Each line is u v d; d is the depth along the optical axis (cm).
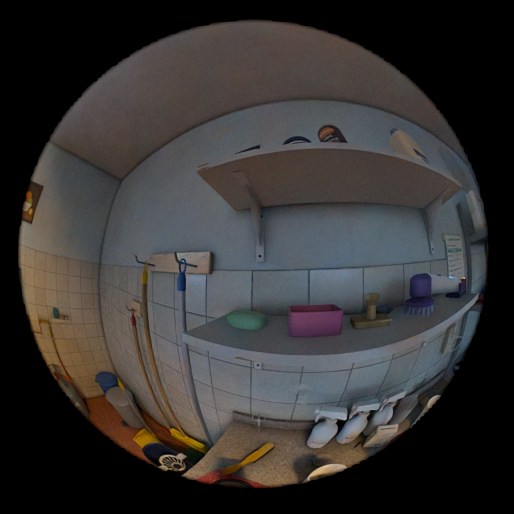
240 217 43.3
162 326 46.4
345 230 33.3
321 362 13.2
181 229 50.4
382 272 27.9
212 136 57.5
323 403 24.5
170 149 70.5
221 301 40.3
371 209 31.4
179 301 34.1
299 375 29.7
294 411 26.3
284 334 21.8
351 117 36.3
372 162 17.0
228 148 51.4
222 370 36.4
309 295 33.5
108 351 70.1
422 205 22.0
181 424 35.7
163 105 42.0
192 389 29.2
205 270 41.4
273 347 17.1
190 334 19.7
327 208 35.7
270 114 49.5
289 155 20.5
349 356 12.2
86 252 70.1
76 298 52.9
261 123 49.5
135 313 51.3
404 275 25.1
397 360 19.7
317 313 19.8
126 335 56.3
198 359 39.5
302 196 33.7
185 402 37.9
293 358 14.4
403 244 26.6
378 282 28.0
